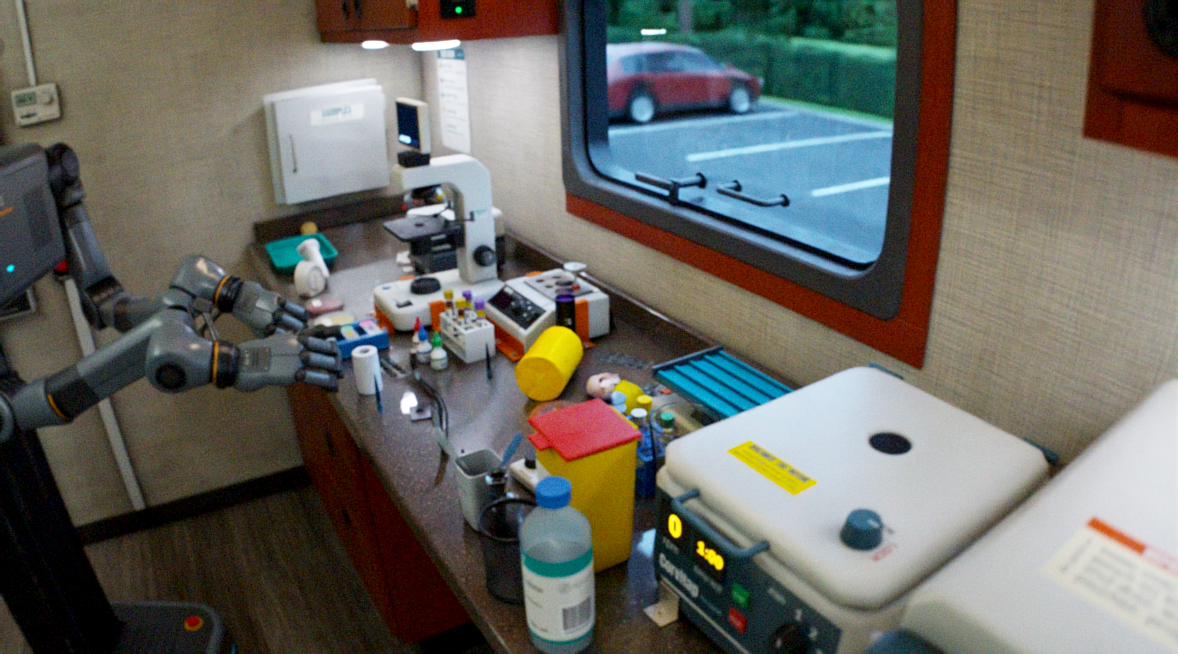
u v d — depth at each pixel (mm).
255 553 2230
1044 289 790
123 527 2251
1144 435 524
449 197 2348
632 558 927
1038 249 786
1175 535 411
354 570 2180
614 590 874
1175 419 540
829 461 750
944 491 686
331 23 1919
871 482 711
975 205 852
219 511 2423
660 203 1437
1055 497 467
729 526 709
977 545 453
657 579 859
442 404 1271
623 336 1529
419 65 2330
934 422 804
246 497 2477
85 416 2085
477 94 2007
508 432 1210
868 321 1044
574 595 745
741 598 701
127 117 1901
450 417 1256
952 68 824
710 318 1371
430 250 1609
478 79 1981
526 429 1217
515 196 1944
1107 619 356
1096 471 488
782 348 1223
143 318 1196
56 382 919
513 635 808
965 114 831
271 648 1857
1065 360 781
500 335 1522
